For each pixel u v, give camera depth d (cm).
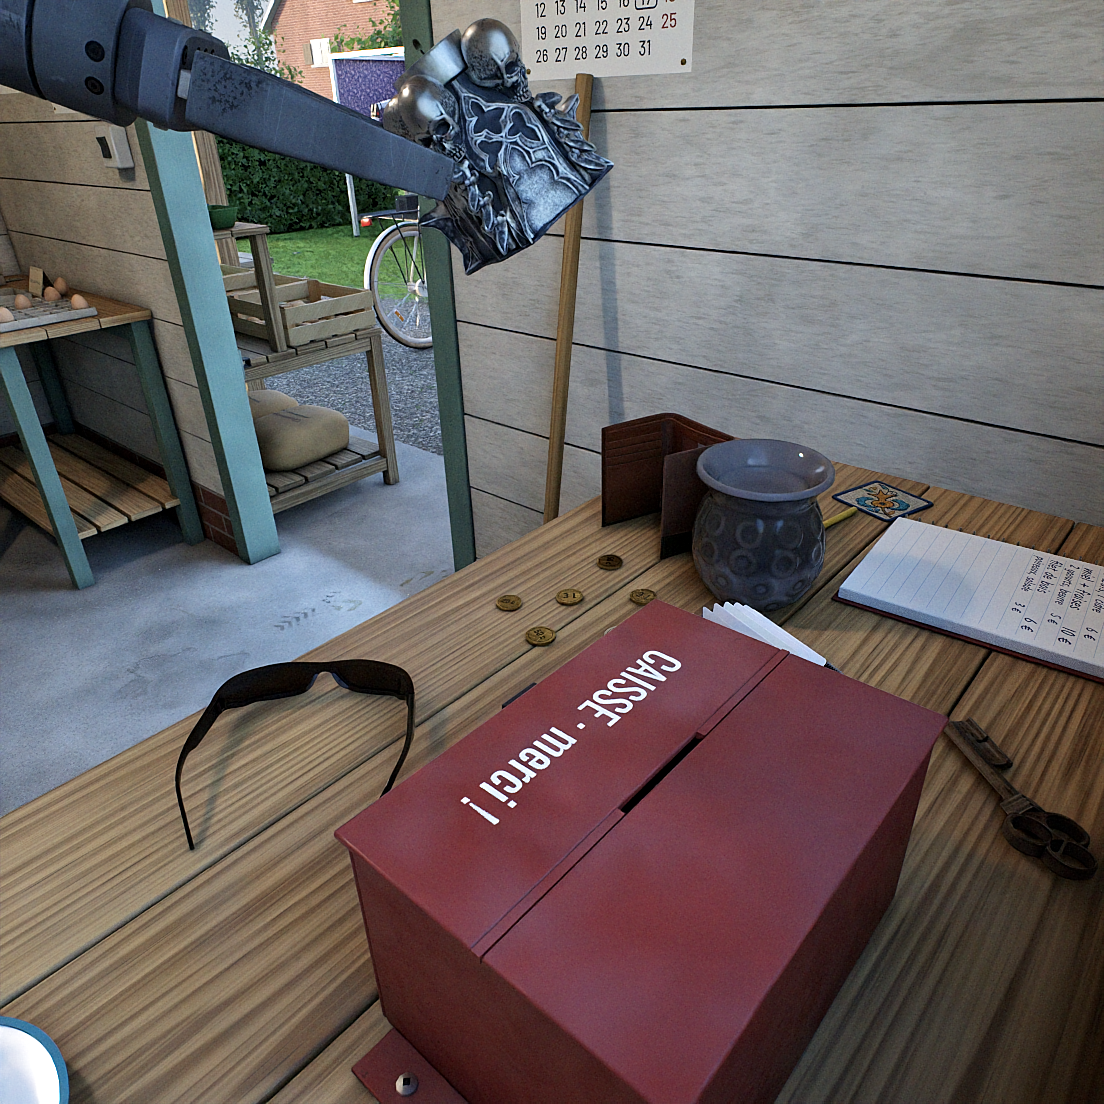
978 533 79.3
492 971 27.4
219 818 49.8
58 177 247.2
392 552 265.7
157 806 50.8
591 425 141.4
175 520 290.9
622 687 40.2
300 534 278.7
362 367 458.7
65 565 263.8
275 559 263.6
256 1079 36.3
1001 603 66.0
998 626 63.2
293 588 247.3
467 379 158.3
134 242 230.2
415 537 274.5
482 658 63.5
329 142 33.4
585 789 34.3
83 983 40.5
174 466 260.4
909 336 100.7
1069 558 72.0
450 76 36.0
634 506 83.4
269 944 42.1
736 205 109.0
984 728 55.0
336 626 228.4
